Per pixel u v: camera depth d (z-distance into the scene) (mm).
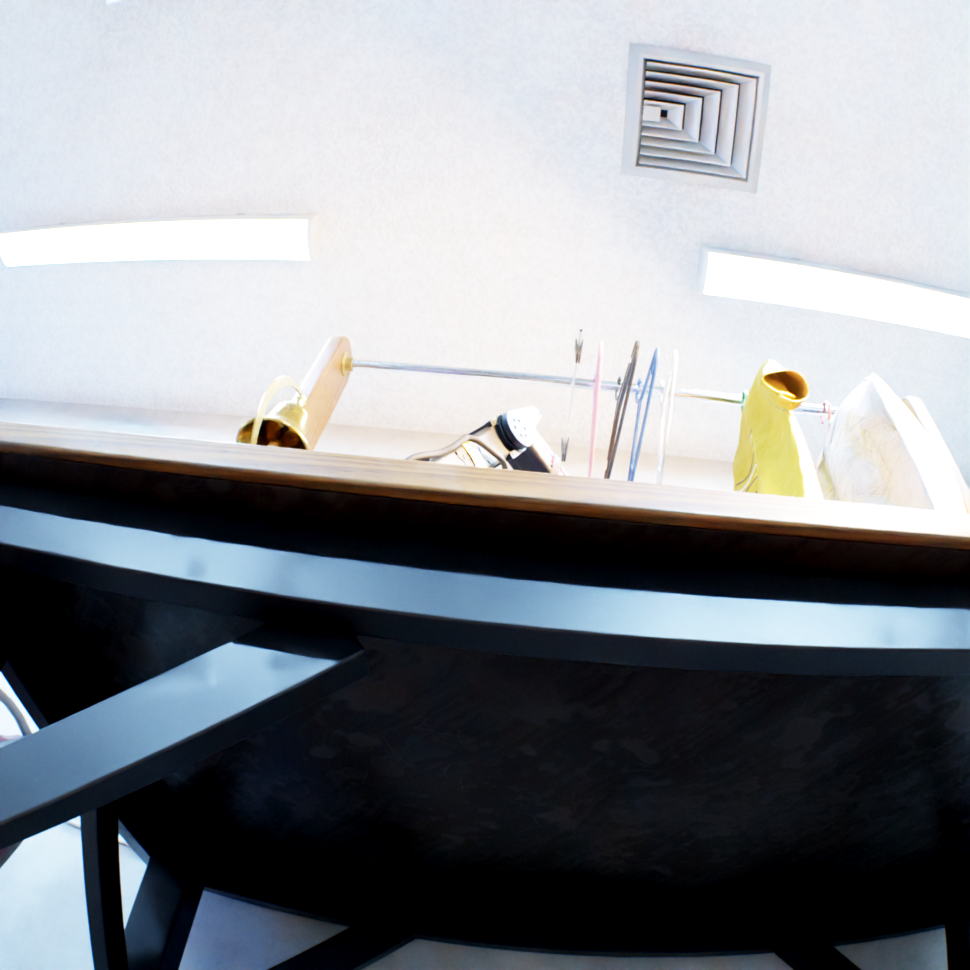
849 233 1915
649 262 2089
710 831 963
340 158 2018
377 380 2463
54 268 2339
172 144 2028
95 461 680
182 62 1859
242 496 678
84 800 497
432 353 2375
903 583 623
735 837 971
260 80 1886
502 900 1212
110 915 930
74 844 1327
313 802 1047
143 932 1026
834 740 798
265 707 578
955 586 616
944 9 1417
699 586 628
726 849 999
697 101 1754
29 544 647
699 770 859
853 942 1089
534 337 2292
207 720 555
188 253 2181
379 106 1910
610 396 2379
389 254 2188
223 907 1267
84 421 2602
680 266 2080
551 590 626
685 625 594
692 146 1839
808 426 2329
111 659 898
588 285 2163
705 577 637
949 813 912
